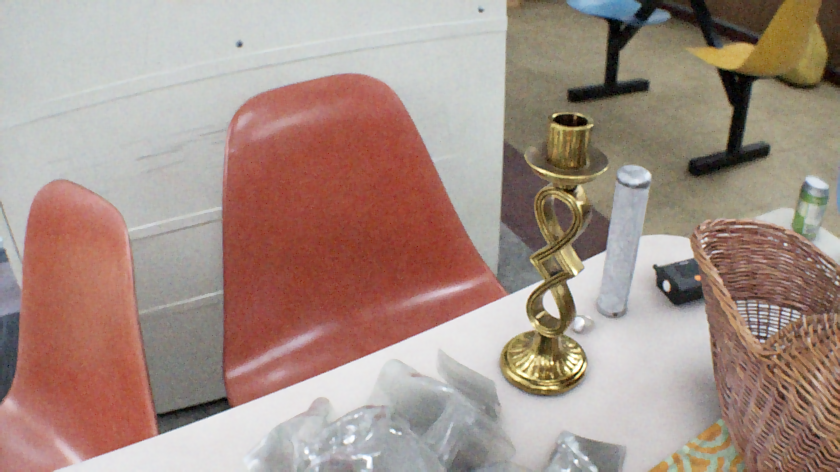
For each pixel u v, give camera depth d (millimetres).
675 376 480
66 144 845
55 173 856
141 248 976
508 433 443
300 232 918
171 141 917
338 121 908
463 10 1008
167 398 1136
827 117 2953
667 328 531
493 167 1185
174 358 1100
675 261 617
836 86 3444
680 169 2409
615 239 513
